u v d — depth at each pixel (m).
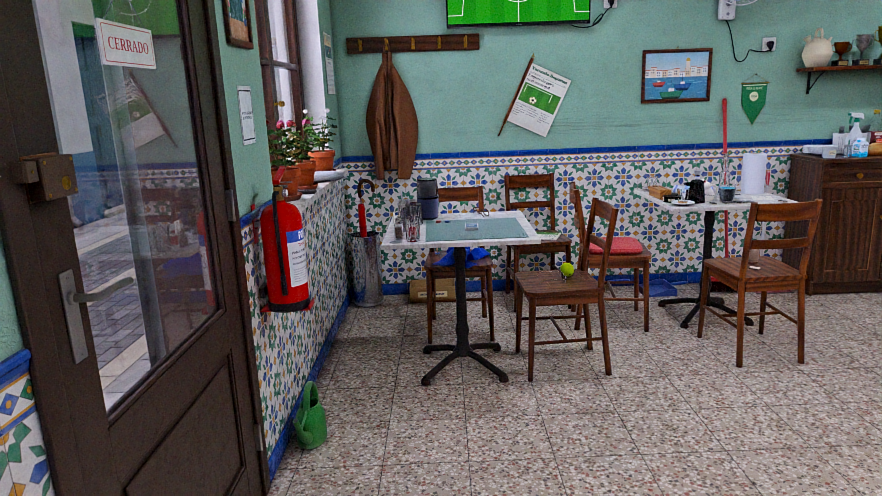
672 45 4.065
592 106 4.147
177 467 1.540
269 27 2.980
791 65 4.108
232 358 1.946
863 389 2.819
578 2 3.925
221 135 1.904
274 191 2.149
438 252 3.695
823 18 4.042
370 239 4.088
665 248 4.387
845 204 3.933
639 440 2.474
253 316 2.176
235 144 2.055
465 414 2.727
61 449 1.059
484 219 3.171
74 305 1.124
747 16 4.031
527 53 4.060
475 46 4.024
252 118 2.243
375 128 4.141
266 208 2.175
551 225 4.227
